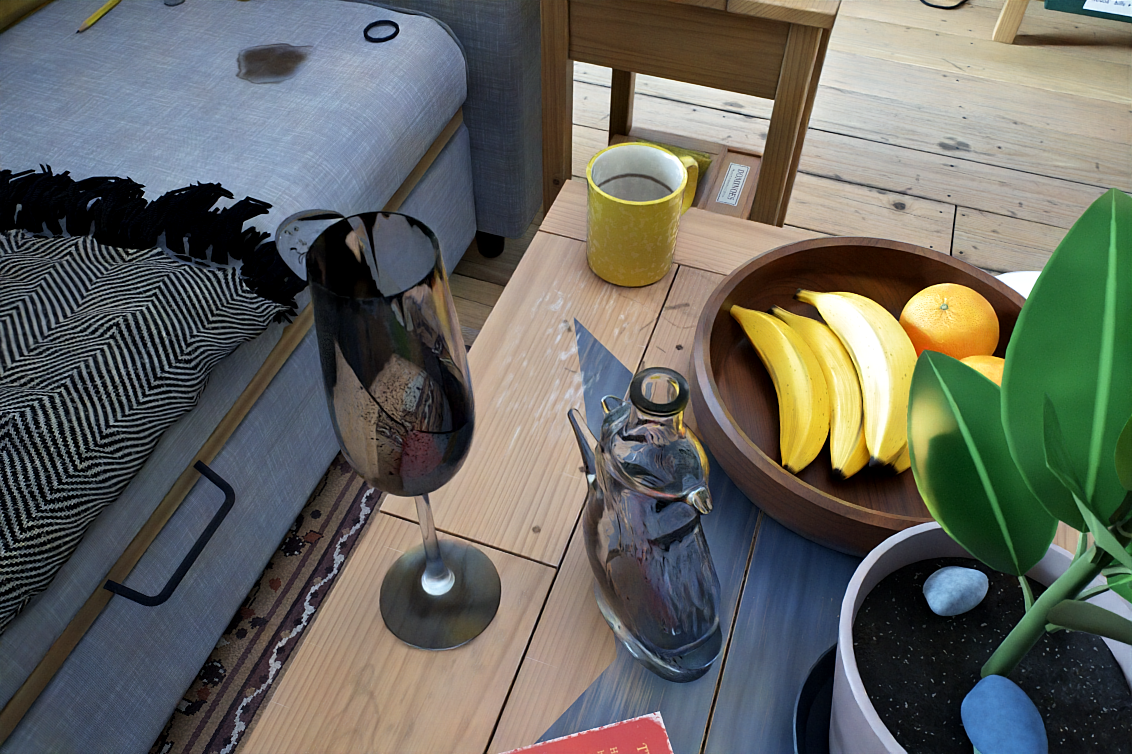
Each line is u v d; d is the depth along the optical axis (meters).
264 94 0.947
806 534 0.589
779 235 0.843
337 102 0.938
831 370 0.665
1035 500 0.414
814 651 0.581
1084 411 0.366
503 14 1.057
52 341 0.696
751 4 0.866
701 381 0.623
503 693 0.562
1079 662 0.448
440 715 0.552
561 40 0.974
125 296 0.726
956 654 0.451
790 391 0.652
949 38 1.889
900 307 0.743
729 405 0.680
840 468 0.615
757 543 0.632
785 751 0.541
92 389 0.668
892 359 0.625
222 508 0.771
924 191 1.559
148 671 0.805
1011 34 1.860
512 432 0.692
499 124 1.172
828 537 0.576
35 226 0.775
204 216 0.764
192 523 0.810
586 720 0.551
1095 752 0.422
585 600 0.602
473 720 0.551
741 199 1.216
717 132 1.664
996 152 1.634
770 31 0.897
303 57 0.989
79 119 0.917
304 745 0.540
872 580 0.467
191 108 0.931
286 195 0.849
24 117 0.917
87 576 0.673
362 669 0.570
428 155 1.084
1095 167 1.609
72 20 1.040
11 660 0.621
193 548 0.746
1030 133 1.673
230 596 0.910
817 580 0.614
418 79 1.005
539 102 1.222
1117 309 0.359
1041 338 0.372
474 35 1.089
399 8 1.062
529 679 0.567
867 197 1.546
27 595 0.604
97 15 1.035
